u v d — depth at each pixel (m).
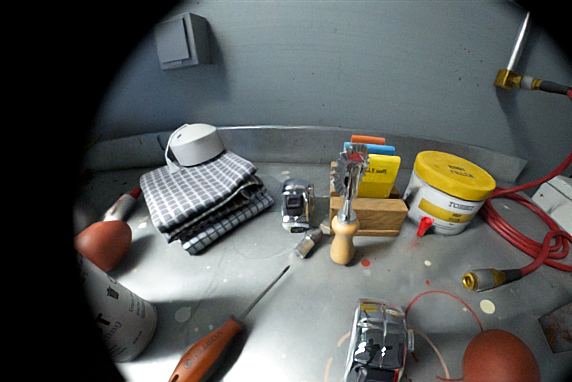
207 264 0.180
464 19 0.222
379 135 0.355
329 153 0.376
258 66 0.268
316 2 0.208
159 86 0.253
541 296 0.180
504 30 0.224
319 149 0.368
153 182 0.182
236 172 0.207
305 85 0.302
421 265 0.211
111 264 0.135
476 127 0.371
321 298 0.170
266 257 0.198
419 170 0.237
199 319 0.136
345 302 0.169
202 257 0.185
